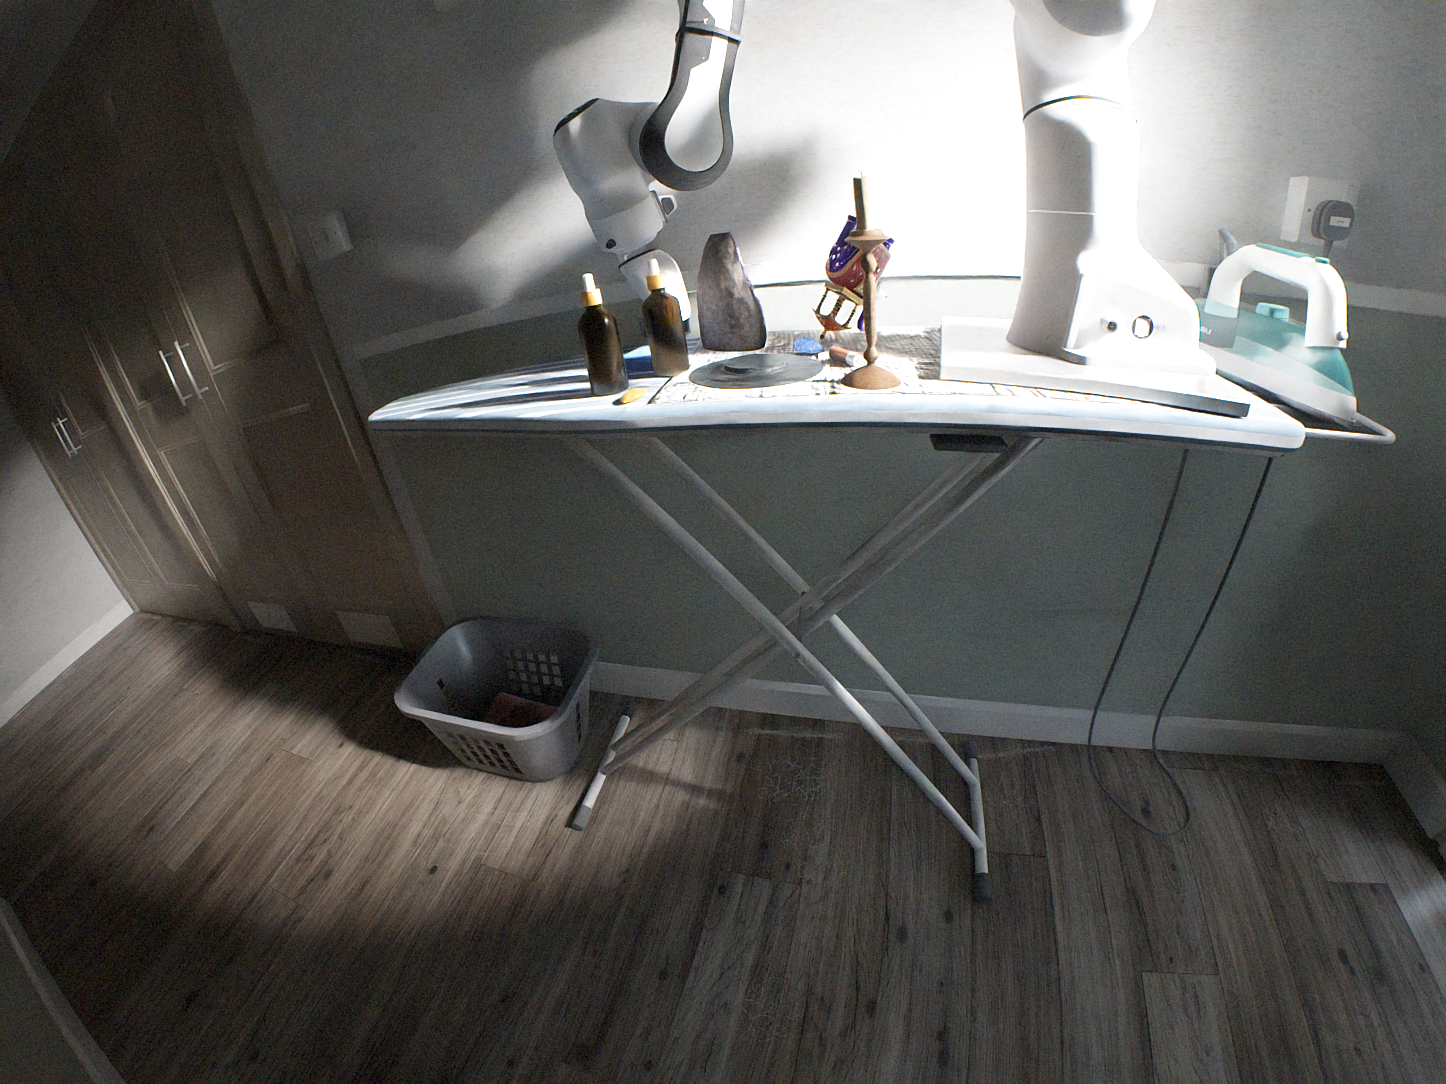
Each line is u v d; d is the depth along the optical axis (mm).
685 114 431
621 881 1005
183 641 2336
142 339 1408
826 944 792
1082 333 362
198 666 2105
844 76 496
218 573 2050
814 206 626
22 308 1598
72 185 1118
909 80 463
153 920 1121
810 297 710
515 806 1216
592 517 1142
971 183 508
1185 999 460
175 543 2079
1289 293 334
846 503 883
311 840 1255
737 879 942
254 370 1285
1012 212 502
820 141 566
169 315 1283
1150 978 513
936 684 1005
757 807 1054
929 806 926
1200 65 263
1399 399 287
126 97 885
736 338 627
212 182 978
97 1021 897
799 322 740
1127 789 769
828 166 583
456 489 1250
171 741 1723
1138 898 615
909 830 903
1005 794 880
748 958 816
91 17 727
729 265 582
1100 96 262
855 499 870
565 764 1235
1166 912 572
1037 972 614
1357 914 366
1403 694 422
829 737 1136
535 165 743
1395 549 364
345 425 1249
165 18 723
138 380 1541
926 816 912
